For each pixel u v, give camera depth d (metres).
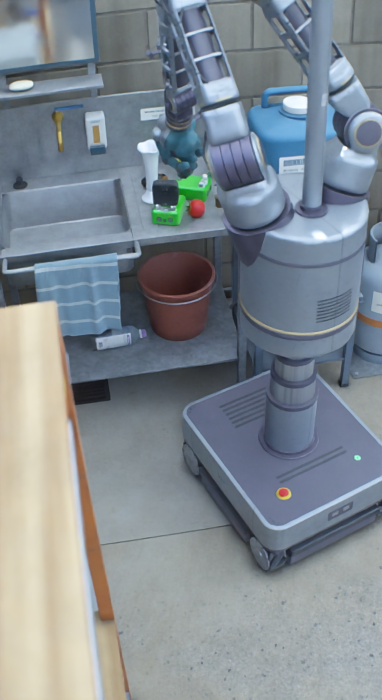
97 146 2.962
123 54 3.023
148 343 3.281
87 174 3.092
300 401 2.650
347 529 2.817
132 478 3.114
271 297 2.273
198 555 2.850
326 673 2.495
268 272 2.225
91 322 2.849
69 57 2.782
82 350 3.262
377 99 3.323
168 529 2.936
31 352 1.316
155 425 3.311
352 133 2.153
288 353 2.379
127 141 3.053
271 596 2.716
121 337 3.225
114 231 3.086
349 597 2.699
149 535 2.919
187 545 2.882
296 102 2.832
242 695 2.453
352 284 2.279
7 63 2.755
